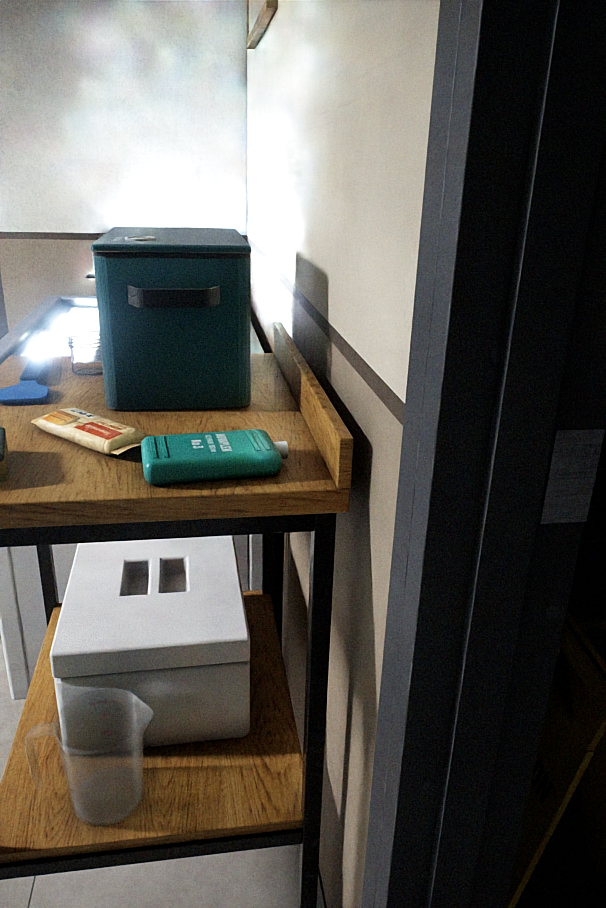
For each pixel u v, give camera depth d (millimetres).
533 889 1276
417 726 616
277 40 1373
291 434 911
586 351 501
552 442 526
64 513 717
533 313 470
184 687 1044
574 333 495
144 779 1024
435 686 601
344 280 847
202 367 971
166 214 2177
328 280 945
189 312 940
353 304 804
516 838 694
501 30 413
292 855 1327
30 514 712
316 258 1029
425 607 567
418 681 596
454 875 681
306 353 1150
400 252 618
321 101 952
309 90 1040
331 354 942
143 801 988
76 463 803
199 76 2047
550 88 417
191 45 2014
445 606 570
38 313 1892
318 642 845
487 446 519
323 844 1146
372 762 787
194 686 1047
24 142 2043
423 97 545
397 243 626
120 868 1293
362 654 818
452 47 452
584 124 428
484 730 612
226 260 921
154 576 1178
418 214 566
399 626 618
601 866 1260
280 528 780
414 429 557
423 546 545
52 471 780
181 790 1007
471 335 483
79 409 914
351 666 882
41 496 720
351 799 909
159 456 752
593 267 478
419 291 534
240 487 754
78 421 867
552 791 964
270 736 1108
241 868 1299
